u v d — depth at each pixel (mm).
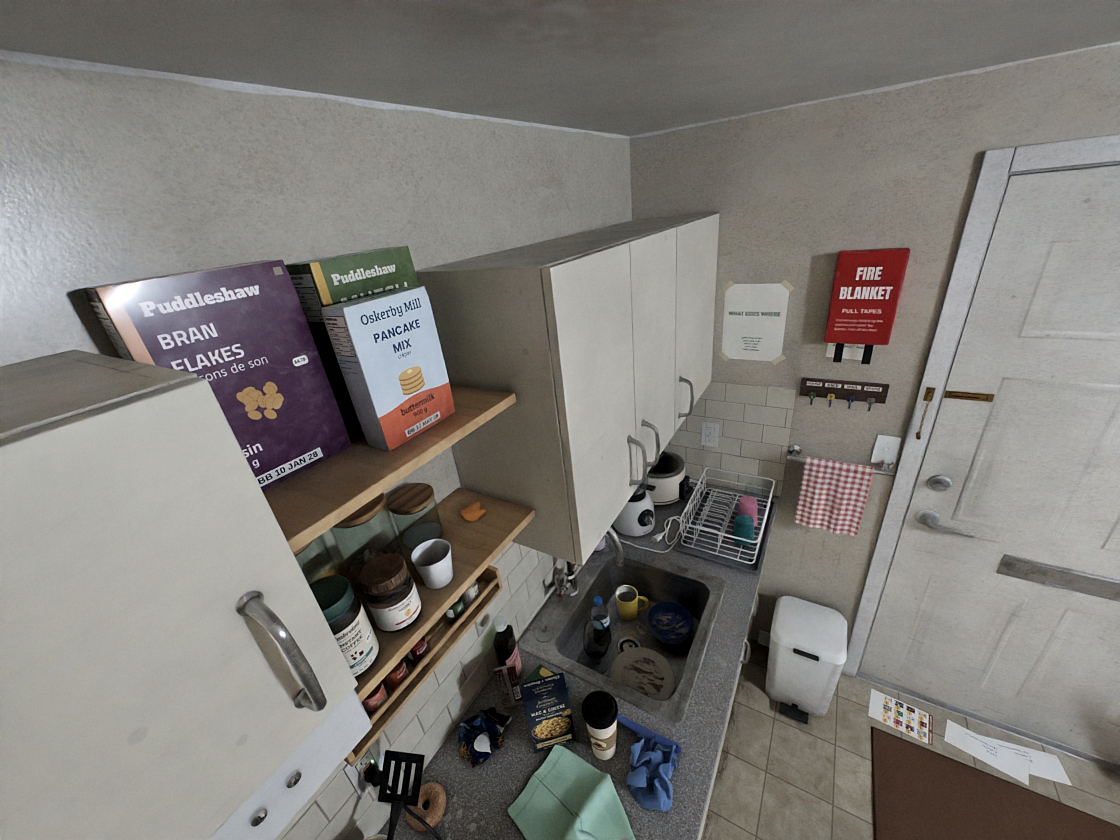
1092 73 1006
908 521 1631
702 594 1506
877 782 1680
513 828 954
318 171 673
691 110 1183
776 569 2014
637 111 1104
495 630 1265
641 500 1685
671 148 1499
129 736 312
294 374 601
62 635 276
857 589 1853
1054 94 1046
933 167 1201
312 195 671
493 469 963
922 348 1386
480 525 910
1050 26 779
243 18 411
